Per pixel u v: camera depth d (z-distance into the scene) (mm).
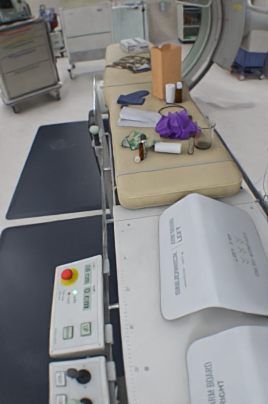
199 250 661
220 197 932
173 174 925
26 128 3039
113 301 1472
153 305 667
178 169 943
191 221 738
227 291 594
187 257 678
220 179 890
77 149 2623
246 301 598
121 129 1175
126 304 673
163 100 1369
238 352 488
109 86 1548
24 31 2784
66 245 1772
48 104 3490
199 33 2616
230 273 637
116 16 4741
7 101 3199
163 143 1006
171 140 1085
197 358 548
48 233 1857
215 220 755
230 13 2138
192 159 981
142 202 887
